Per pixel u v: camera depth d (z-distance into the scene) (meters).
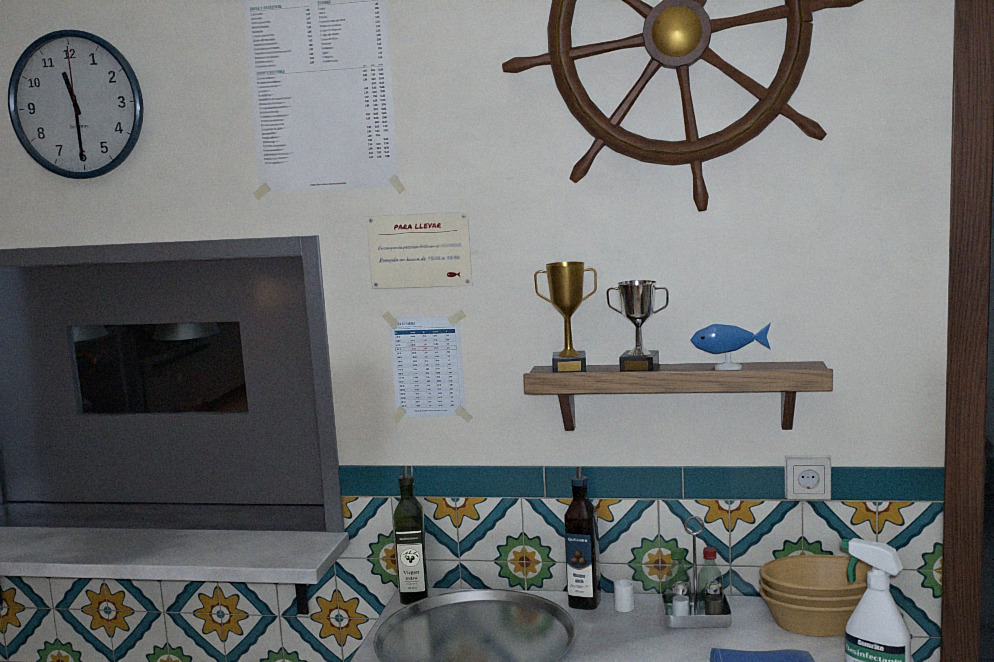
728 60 1.843
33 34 2.083
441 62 1.940
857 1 1.741
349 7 1.951
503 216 1.972
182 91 2.046
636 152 1.845
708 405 1.965
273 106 2.015
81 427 2.413
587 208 1.939
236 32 2.003
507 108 1.932
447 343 2.038
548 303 1.987
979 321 1.838
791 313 1.905
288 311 2.262
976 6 1.745
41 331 2.386
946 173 1.810
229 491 2.371
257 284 2.264
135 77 2.023
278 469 2.337
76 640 2.334
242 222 2.073
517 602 2.037
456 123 1.956
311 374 2.279
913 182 1.823
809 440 1.942
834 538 1.967
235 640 2.256
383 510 2.132
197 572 2.011
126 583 2.282
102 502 2.446
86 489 2.441
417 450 2.094
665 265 1.932
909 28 1.779
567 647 1.819
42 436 2.437
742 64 1.840
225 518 2.280
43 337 2.388
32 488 2.469
